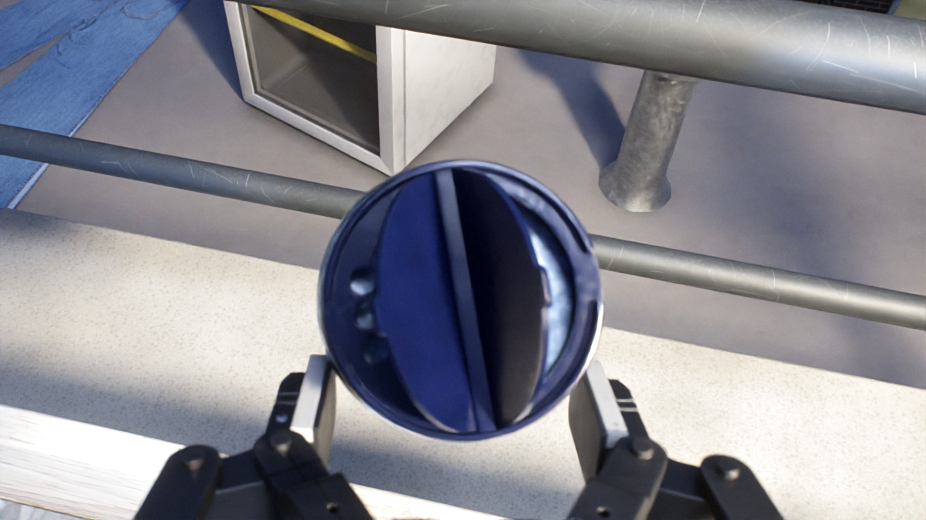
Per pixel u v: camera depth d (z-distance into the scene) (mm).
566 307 196
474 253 183
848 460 609
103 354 641
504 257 171
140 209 1786
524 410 172
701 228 1823
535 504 576
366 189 1857
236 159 1902
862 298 483
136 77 2083
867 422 631
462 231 186
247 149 1926
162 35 2204
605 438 189
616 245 500
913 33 350
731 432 620
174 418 607
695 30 358
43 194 1802
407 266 171
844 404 641
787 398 642
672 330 1635
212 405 616
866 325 1665
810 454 611
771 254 1781
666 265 496
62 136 543
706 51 362
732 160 1976
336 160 1915
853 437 622
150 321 663
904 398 647
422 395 168
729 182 1925
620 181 1842
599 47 372
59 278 688
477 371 184
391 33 1552
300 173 1881
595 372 214
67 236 718
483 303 182
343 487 158
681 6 358
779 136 2043
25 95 2010
